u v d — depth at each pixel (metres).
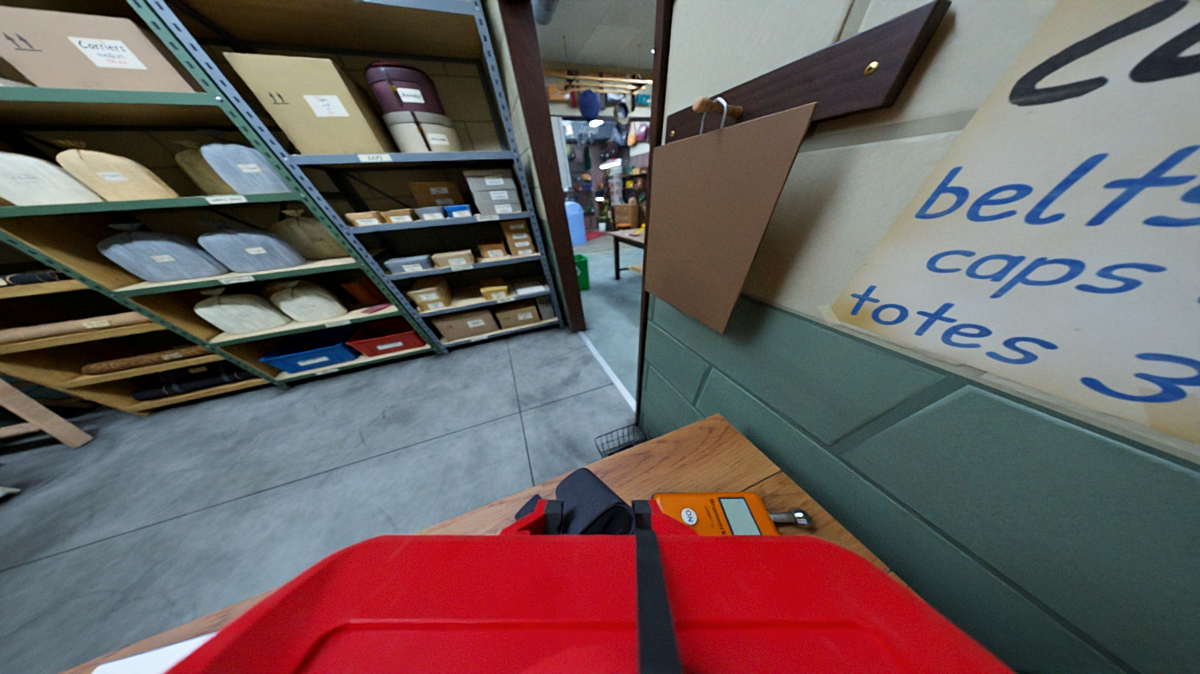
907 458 0.256
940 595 0.274
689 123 0.331
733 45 0.267
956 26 0.154
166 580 0.807
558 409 1.343
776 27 0.230
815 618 0.067
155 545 0.895
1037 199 0.147
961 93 0.160
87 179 0.910
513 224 1.520
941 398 0.219
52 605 0.770
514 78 1.042
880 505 0.298
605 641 0.062
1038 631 0.215
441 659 0.058
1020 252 0.159
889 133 0.193
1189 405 0.132
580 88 2.919
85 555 0.880
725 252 0.311
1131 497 0.156
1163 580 0.156
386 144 1.183
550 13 1.678
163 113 0.955
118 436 1.356
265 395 1.586
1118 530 0.164
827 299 0.272
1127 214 0.128
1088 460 0.165
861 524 0.329
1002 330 0.176
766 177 0.236
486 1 1.018
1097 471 0.163
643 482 0.343
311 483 1.063
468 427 1.273
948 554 0.254
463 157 1.186
